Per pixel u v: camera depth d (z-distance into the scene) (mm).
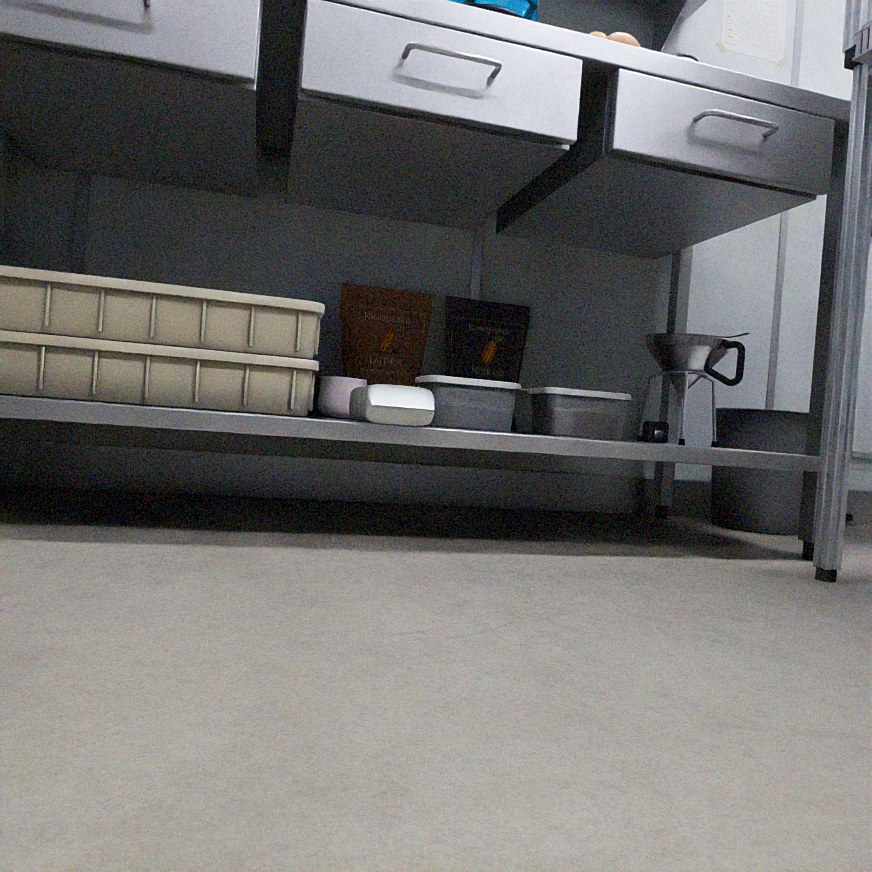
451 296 1562
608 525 1573
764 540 1518
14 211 1440
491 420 1293
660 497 1771
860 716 540
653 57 1110
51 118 1135
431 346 1683
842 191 1265
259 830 337
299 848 325
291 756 412
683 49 1829
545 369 1762
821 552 1103
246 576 842
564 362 1774
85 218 1473
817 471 1273
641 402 1836
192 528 1134
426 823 354
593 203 1360
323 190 1409
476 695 528
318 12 970
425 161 1208
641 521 1693
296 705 485
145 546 967
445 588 861
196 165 1315
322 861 317
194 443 1551
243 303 1076
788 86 1178
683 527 1639
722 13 1855
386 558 1016
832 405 1098
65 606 666
